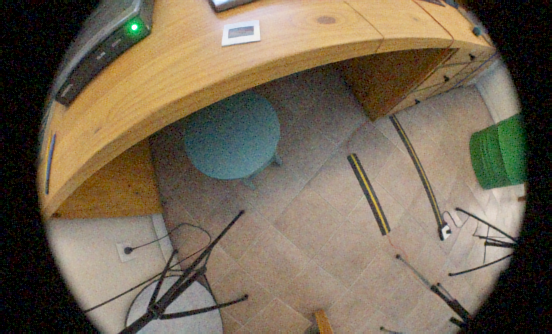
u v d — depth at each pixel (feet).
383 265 2.545
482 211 2.678
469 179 2.863
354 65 2.809
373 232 2.678
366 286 2.470
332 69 3.383
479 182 2.821
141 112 0.486
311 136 3.040
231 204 2.783
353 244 2.640
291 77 3.322
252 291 2.473
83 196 1.189
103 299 0.892
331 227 2.705
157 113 0.505
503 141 1.890
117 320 0.880
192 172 2.896
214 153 1.406
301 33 0.556
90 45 0.384
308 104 3.182
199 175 2.885
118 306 1.029
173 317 1.014
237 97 1.522
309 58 0.583
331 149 2.990
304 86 3.273
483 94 3.351
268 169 2.911
